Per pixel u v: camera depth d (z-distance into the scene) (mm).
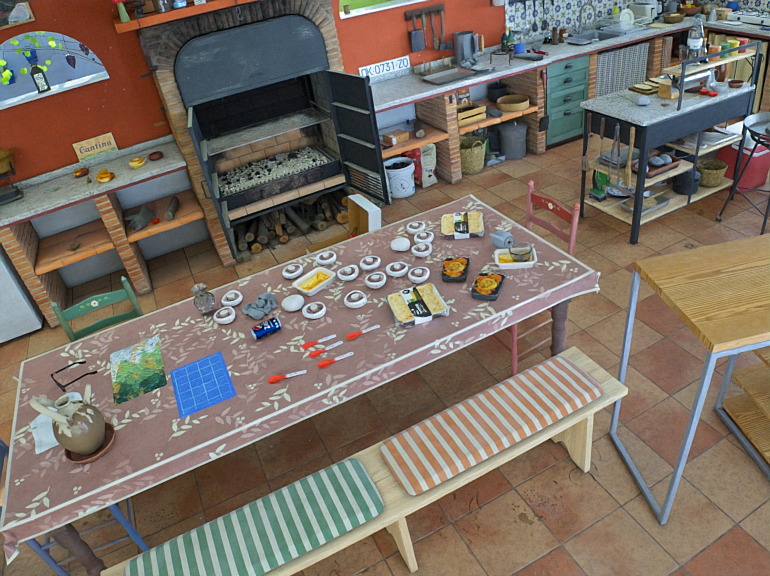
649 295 3344
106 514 2582
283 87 4420
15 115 3758
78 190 3730
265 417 1932
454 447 2030
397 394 2981
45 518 1718
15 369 3670
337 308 2420
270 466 2699
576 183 4713
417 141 4690
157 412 2039
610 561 2065
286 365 2157
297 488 1981
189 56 3511
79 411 1822
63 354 2428
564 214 2671
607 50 5116
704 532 2090
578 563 2081
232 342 2328
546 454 2523
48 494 1775
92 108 3970
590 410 2133
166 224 4055
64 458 1905
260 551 1794
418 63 4956
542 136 5235
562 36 5262
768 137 3061
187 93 3616
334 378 2050
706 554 2017
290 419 1995
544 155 5292
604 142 5360
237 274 4276
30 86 7210
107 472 1823
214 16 3476
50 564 2197
